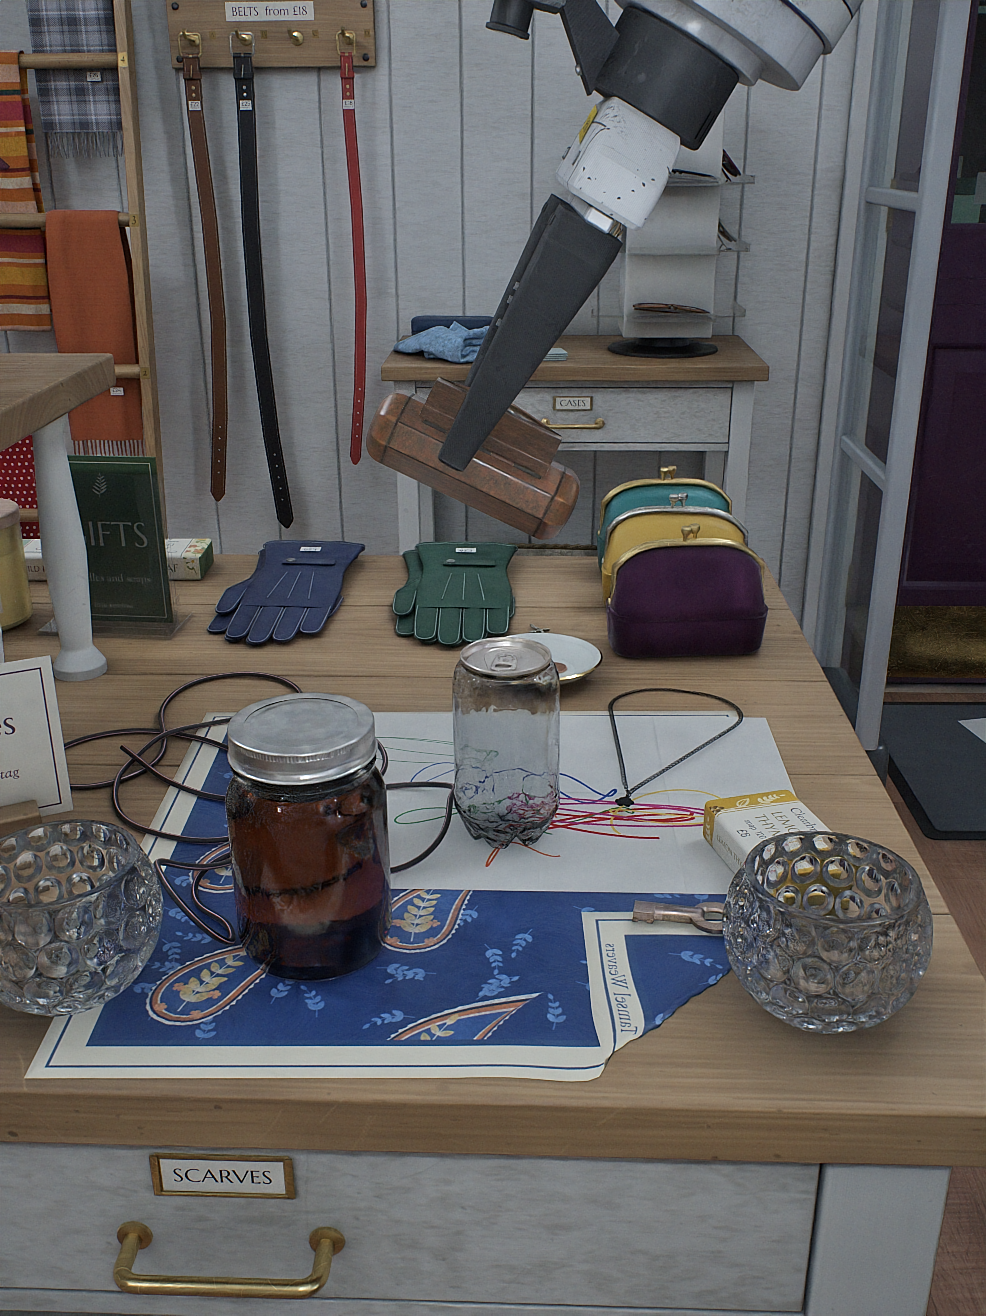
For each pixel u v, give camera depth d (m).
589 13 0.460
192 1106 0.573
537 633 1.049
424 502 2.717
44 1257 0.658
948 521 2.754
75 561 0.979
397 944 0.675
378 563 1.282
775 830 0.729
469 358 2.288
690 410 2.305
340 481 2.777
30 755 0.765
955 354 2.625
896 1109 0.559
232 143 2.517
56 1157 0.632
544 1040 0.603
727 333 2.617
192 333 2.664
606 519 1.213
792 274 2.567
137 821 0.800
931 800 2.397
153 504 1.075
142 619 1.118
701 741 0.898
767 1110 0.561
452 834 0.781
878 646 1.947
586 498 2.765
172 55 2.442
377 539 2.821
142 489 1.071
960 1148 0.564
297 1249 0.649
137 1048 0.600
